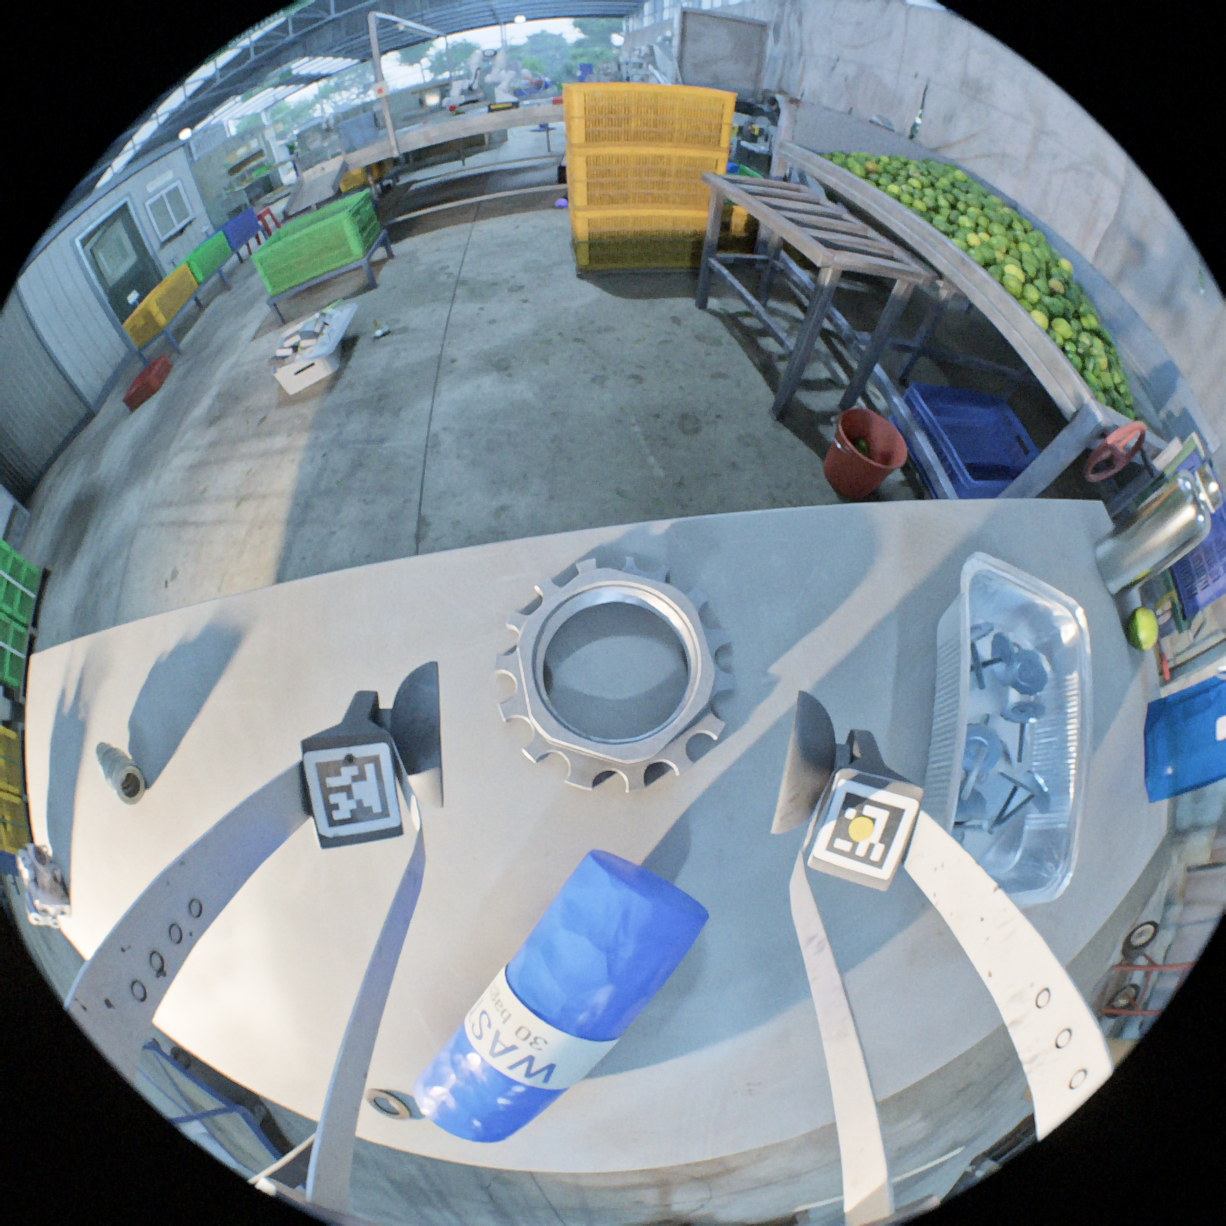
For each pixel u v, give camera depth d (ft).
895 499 3.865
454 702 0.773
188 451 4.342
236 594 0.851
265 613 0.832
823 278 2.618
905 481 3.944
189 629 0.814
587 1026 0.405
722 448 4.020
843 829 0.252
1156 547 0.597
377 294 5.396
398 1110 0.405
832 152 3.170
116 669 0.758
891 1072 0.432
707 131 3.146
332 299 5.522
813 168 3.048
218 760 0.702
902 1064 0.437
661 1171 1.440
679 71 6.180
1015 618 0.771
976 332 5.529
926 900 0.612
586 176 3.688
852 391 3.977
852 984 0.558
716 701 0.777
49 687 0.691
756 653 0.808
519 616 0.810
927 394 3.880
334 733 0.242
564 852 0.681
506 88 5.406
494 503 3.785
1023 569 0.884
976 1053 1.583
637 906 0.475
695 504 3.781
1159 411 2.077
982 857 0.629
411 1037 0.512
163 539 3.772
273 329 5.374
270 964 0.532
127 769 0.585
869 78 3.775
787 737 0.751
